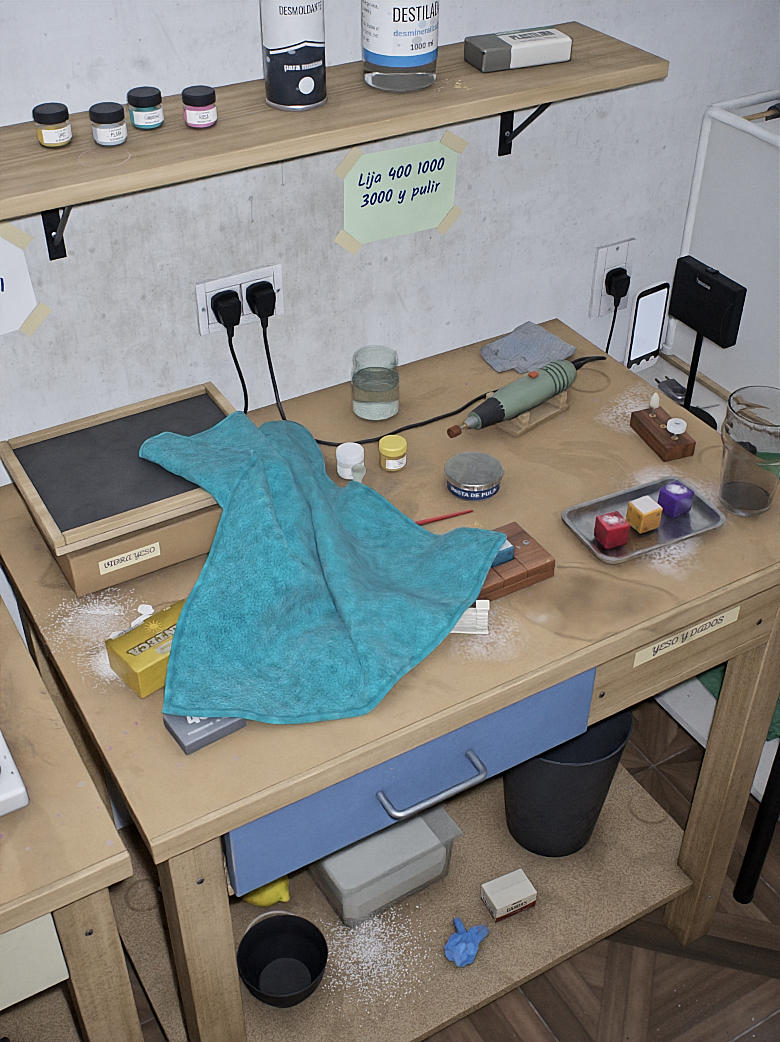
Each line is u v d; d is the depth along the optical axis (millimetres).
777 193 1677
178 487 1344
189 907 1214
